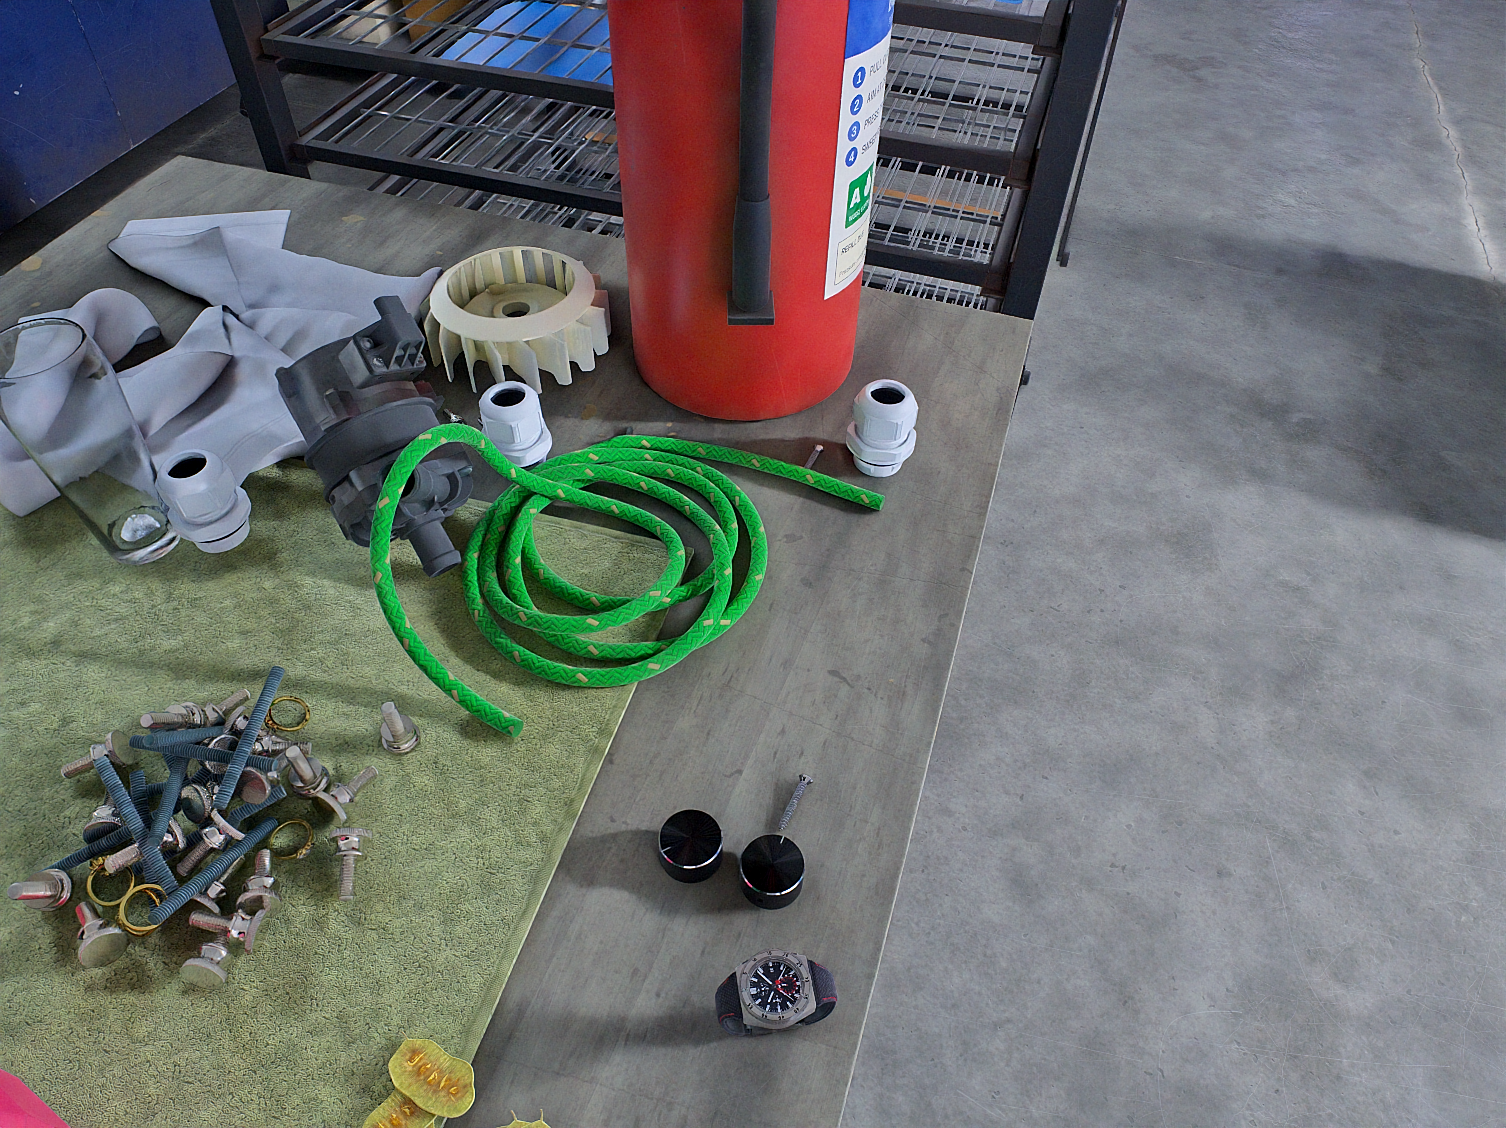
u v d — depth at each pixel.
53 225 2.269
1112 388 1.947
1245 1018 1.169
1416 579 1.635
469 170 0.995
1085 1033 1.156
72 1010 0.425
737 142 0.544
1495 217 2.439
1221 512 1.728
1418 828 1.336
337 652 0.554
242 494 0.596
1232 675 1.499
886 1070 1.126
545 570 0.584
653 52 0.526
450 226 0.857
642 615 0.576
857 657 0.564
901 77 2.876
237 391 0.684
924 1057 1.136
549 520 0.624
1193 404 1.921
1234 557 1.659
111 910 0.454
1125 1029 1.159
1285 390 1.957
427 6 2.583
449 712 0.530
